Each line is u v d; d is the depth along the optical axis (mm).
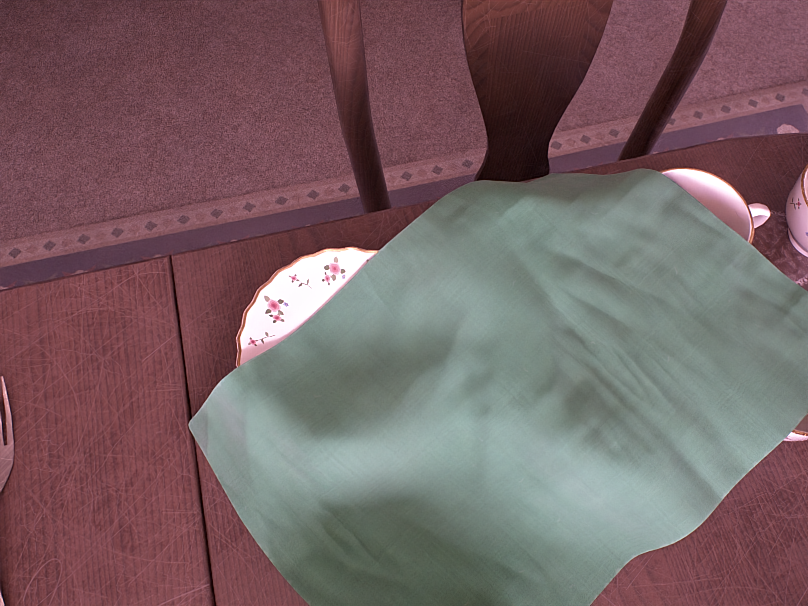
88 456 484
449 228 494
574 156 1513
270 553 458
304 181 1487
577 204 501
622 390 442
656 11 1703
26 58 1621
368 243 557
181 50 1636
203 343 520
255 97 1580
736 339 459
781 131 1546
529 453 441
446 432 452
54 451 486
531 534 462
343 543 461
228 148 1521
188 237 1420
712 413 441
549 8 679
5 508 469
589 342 457
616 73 1620
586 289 474
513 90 745
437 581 452
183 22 1673
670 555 461
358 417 447
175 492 475
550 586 451
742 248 487
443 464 457
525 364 453
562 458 431
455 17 1688
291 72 1612
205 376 509
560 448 430
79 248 1407
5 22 1667
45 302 533
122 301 534
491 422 449
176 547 460
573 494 443
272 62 1623
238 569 455
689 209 499
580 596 448
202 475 480
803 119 1561
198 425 486
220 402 465
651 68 1627
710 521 470
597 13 699
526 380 449
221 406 465
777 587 453
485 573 454
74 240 1415
